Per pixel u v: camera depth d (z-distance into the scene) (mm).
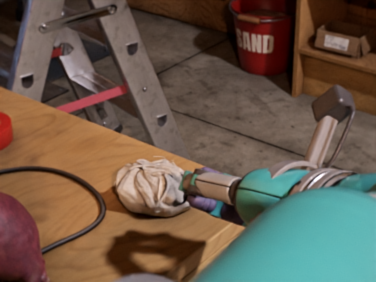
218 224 671
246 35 3068
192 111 2873
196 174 564
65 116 852
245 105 2913
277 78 3123
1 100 890
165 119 2225
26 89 1880
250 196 508
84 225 671
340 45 2788
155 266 621
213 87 3053
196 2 3589
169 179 673
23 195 713
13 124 837
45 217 682
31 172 749
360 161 2545
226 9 3496
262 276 210
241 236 244
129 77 2076
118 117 2837
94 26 2149
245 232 246
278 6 3225
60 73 3170
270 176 509
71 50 2387
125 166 688
